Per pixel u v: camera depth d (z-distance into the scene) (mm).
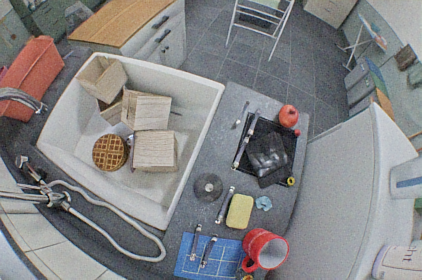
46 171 384
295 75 1689
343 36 2195
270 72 1673
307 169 435
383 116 202
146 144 558
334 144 340
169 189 651
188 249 343
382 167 166
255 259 264
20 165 328
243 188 397
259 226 366
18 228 166
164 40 1104
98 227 338
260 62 1715
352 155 260
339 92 1673
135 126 545
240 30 1905
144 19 806
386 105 982
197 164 414
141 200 534
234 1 2226
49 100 466
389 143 182
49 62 424
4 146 394
